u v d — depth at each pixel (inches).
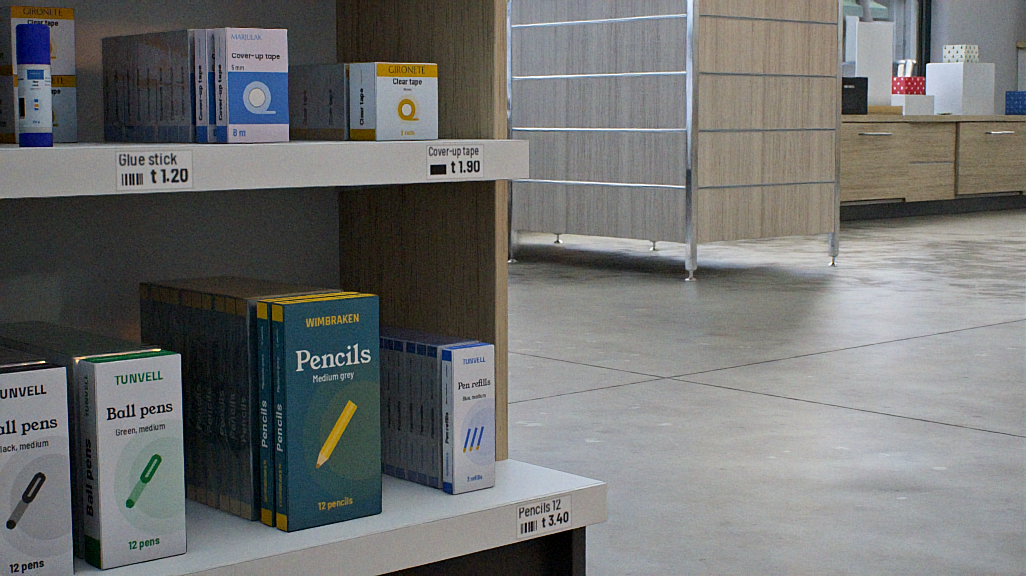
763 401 98.32
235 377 50.91
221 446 51.95
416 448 56.04
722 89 171.42
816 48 181.62
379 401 51.36
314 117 57.26
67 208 58.26
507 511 53.09
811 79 181.45
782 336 127.50
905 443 85.42
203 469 52.89
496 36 58.03
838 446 84.74
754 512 70.65
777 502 72.46
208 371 52.11
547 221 187.24
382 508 52.53
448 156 54.49
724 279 172.62
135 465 45.66
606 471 79.02
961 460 81.09
